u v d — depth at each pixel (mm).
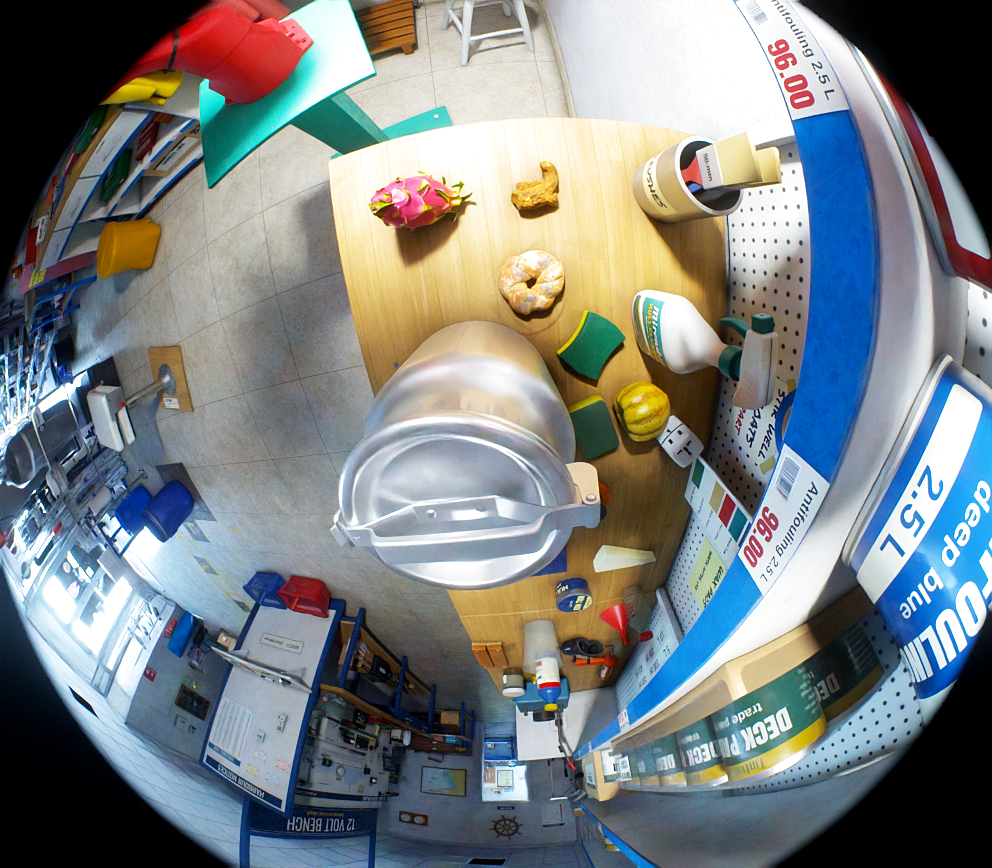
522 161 339
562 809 2846
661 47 240
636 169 337
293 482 1711
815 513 78
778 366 341
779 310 314
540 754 1007
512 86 796
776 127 153
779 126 147
